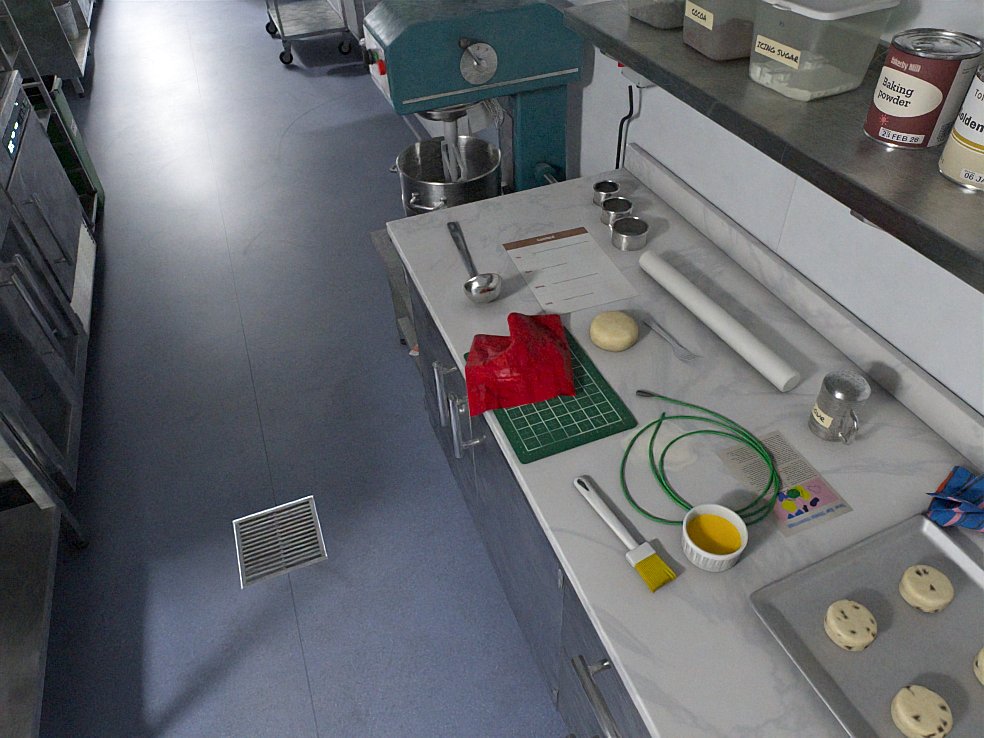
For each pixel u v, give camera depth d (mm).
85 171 3414
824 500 1064
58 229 2663
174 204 3686
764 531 1028
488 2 1775
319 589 1976
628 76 1682
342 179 3820
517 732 1672
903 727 810
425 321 1768
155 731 1707
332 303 2980
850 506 1054
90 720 1733
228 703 1750
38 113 3160
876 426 1171
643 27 1287
